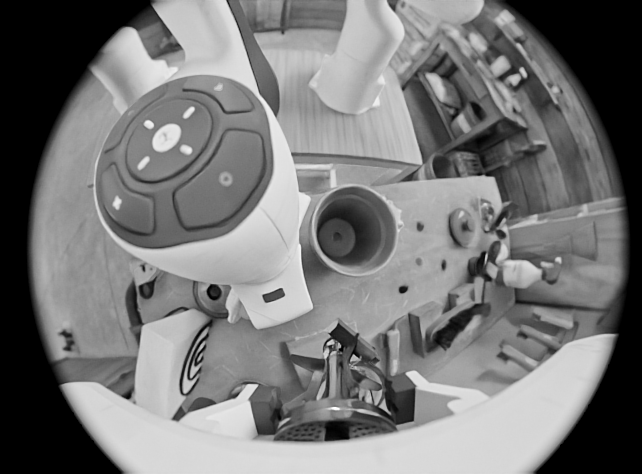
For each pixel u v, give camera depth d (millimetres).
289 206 80
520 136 979
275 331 373
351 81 314
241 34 76
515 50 588
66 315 688
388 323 431
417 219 467
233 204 52
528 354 311
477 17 648
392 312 435
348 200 333
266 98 123
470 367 397
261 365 360
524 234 546
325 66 313
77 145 760
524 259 561
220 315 297
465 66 853
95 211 878
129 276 962
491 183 573
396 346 410
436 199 489
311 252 401
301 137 372
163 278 324
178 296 330
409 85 1653
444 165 1362
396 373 406
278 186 64
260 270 96
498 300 543
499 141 1196
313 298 396
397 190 459
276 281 176
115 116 255
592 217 249
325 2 1067
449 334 354
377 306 427
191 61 80
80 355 694
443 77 1393
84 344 736
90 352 751
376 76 304
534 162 943
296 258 179
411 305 448
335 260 370
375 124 416
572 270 347
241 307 222
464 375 380
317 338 374
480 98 893
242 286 168
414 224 464
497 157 1280
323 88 362
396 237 303
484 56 806
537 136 829
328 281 405
